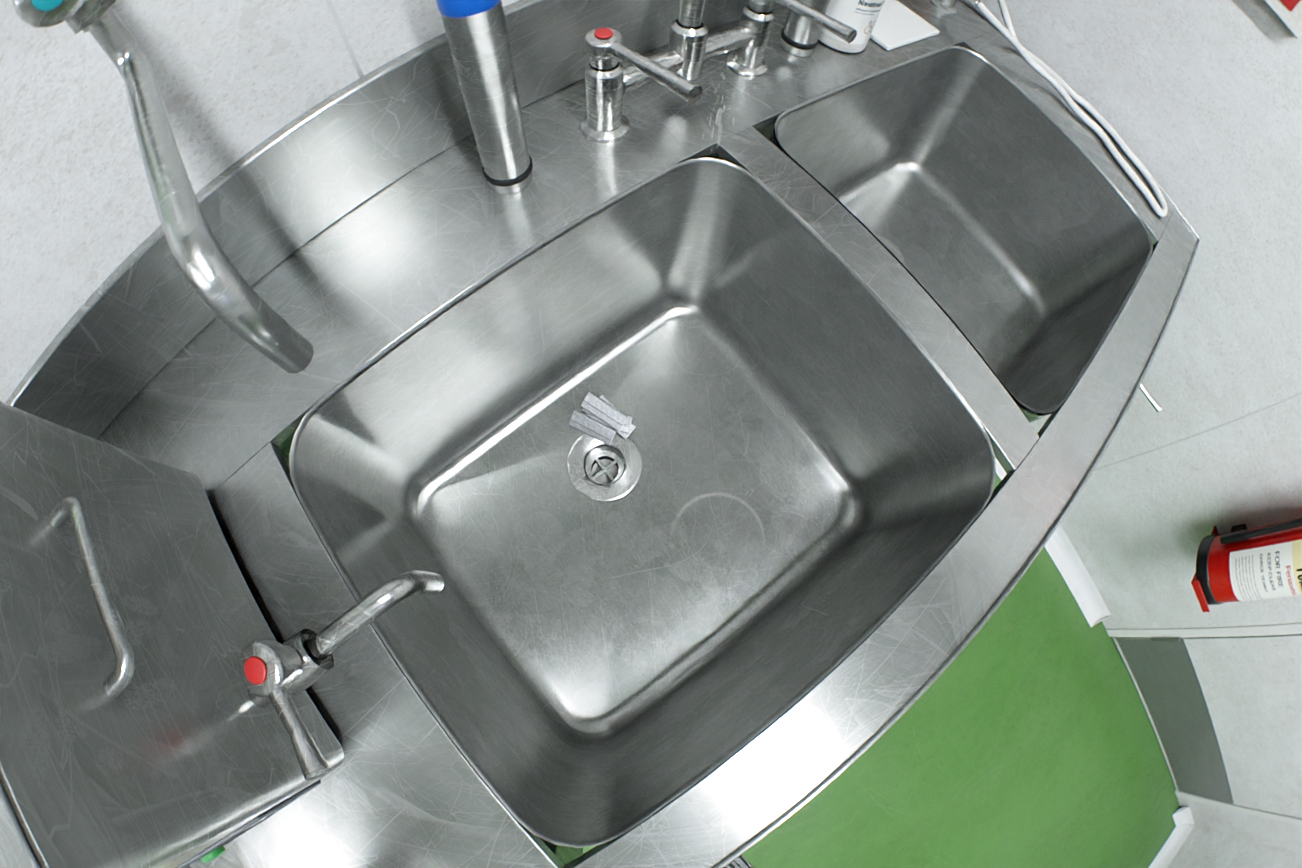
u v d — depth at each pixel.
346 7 0.280
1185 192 0.469
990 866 1.022
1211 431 0.629
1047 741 1.103
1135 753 1.064
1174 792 1.005
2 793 0.085
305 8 0.259
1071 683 1.139
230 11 0.222
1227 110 0.314
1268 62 0.199
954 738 1.124
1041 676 1.150
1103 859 0.980
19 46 0.121
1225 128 0.335
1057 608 1.192
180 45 0.215
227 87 0.270
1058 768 1.080
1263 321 0.431
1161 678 0.986
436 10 0.331
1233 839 0.697
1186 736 0.919
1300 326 0.359
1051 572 1.216
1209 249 0.479
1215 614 0.742
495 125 0.363
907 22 0.523
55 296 0.275
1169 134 0.437
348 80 0.340
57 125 0.185
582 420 0.667
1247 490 0.579
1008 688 1.148
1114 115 0.509
